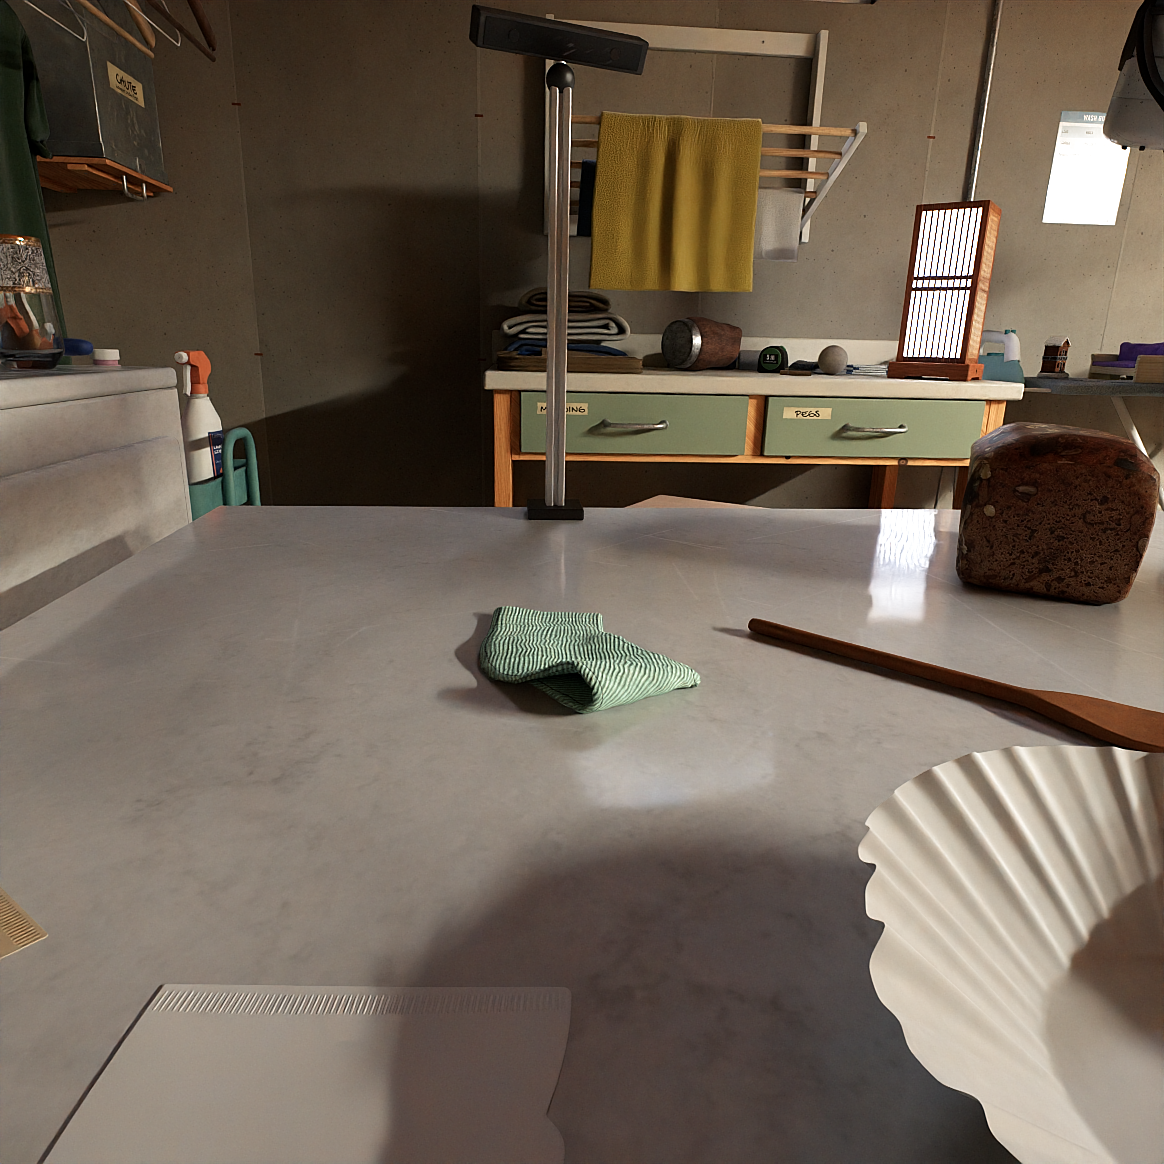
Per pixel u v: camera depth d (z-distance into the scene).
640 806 0.330
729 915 0.268
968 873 0.256
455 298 2.195
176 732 0.381
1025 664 0.491
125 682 0.434
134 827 0.307
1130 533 0.584
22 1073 0.205
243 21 1.974
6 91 1.406
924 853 0.250
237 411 2.236
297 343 2.197
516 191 2.130
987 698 0.441
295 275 2.148
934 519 0.908
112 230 2.083
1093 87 2.166
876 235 2.233
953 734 0.399
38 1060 0.208
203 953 0.246
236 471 1.384
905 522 0.888
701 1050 0.216
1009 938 0.246
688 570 0.677
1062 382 1.962
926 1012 0.192
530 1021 0.223
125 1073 0.204
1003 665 0.488
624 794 0.338
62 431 0.861
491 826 0.314
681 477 2.388
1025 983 0.237
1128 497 0.579
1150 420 2.449
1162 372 1.988
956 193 2.217
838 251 2.237
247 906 0.266
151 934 0.253
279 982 0.235
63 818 0.312
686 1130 0.194
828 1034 0.222
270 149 2.058
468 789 0.339
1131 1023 0.228
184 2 1.953
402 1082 0.204
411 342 2.219
